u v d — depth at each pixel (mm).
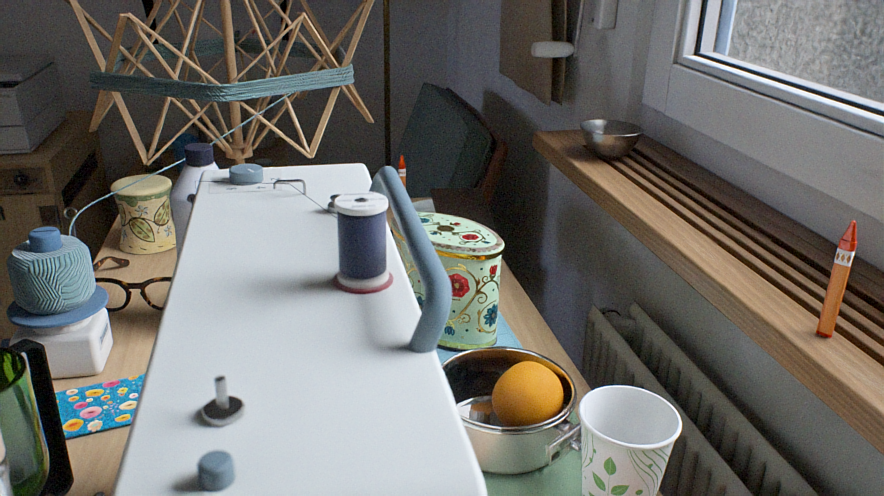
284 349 325
